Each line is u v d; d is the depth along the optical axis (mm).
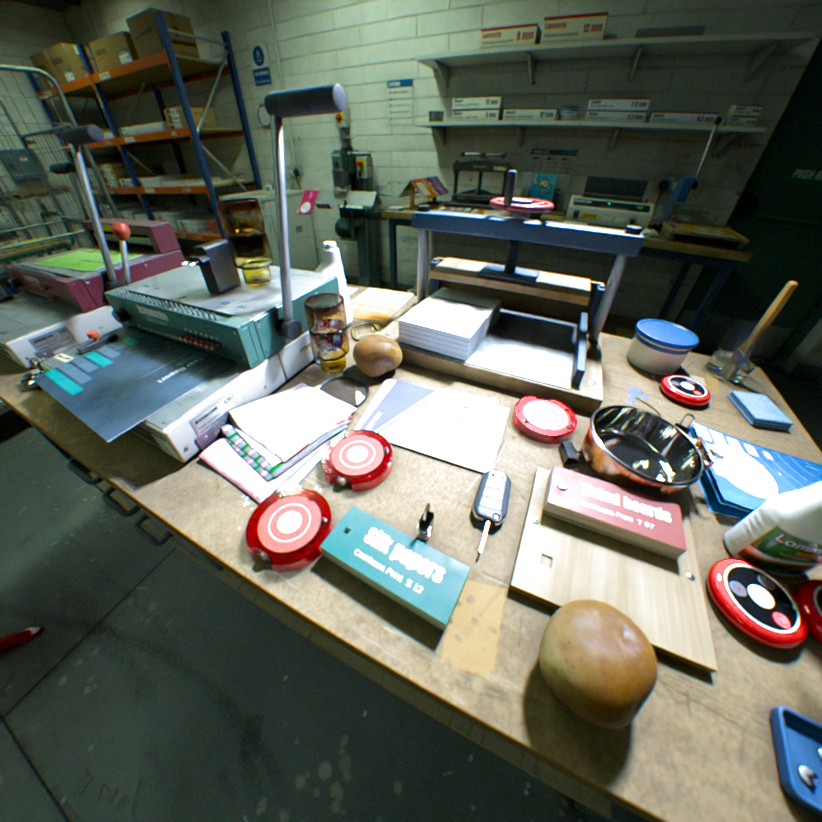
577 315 729
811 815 190
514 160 2125
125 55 2269
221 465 439
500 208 562
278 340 543
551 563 330
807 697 239
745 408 519
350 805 687
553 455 462
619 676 208
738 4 1331
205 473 437
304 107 364
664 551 325
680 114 1501
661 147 1755
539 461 453
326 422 498
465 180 2335
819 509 264
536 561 331
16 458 1524
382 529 350
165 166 3510
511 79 1872
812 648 265
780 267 1916
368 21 1987
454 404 546
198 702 831
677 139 1704
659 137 1733
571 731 233
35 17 2735
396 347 591
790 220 1720
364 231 2695
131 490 412
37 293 787
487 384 595
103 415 418
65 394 456
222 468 436
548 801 687
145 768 723
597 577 315
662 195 1881
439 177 2399
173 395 453
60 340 677
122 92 3079
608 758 220
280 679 880
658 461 448
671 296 2077
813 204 1689
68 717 789
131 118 2809
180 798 686
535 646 280
